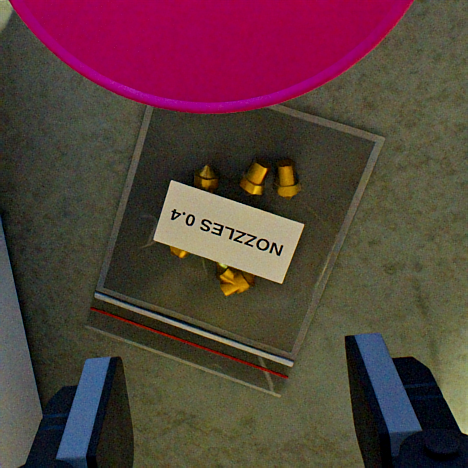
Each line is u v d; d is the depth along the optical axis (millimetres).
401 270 265
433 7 236
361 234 263
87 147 274
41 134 276
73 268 291
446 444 123
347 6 144
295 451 297
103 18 155
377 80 246
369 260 266
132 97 158
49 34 158
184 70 155
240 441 300
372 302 271
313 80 150
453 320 267
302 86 150
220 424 300
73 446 141
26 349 296
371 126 251
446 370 273
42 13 157
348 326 275
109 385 159
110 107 267
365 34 145
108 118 268
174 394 300
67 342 302
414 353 274
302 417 291
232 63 152
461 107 243
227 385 293
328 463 295
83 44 157
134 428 309
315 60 149
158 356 295
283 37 149
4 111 276
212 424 300
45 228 287
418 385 152
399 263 264
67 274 292
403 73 244
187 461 308
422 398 148
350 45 147
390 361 153
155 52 155
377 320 272
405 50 241
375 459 141
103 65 158
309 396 288
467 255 258
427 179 253
